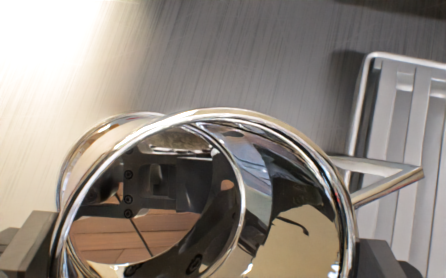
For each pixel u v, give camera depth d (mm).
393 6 348
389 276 163
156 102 327
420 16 346
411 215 278
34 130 322
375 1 350
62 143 319
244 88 329
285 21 345
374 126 295
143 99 328
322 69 333
